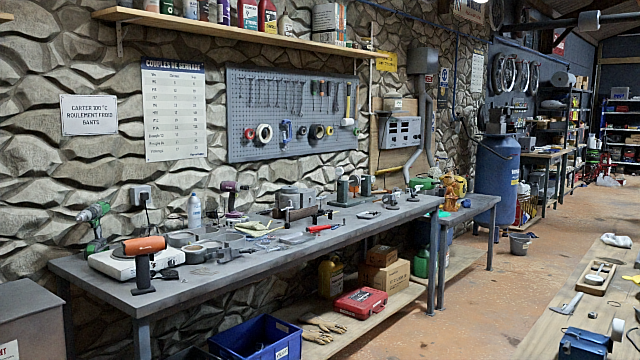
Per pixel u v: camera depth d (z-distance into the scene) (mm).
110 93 2046
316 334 2684
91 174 2019
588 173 10202
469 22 5102
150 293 1591
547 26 5554
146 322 1547
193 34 2347
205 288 1691
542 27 5592
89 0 1934
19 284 1733
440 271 3496
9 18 1562
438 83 4650
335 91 3296
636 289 1671
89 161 2006
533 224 6151
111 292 1596
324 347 2588
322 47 2870
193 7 2128
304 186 3171
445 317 3411
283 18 2664
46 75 1837
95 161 2026
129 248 1529
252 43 2663
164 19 1972
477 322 3338
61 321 1593
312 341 2652
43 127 1848
